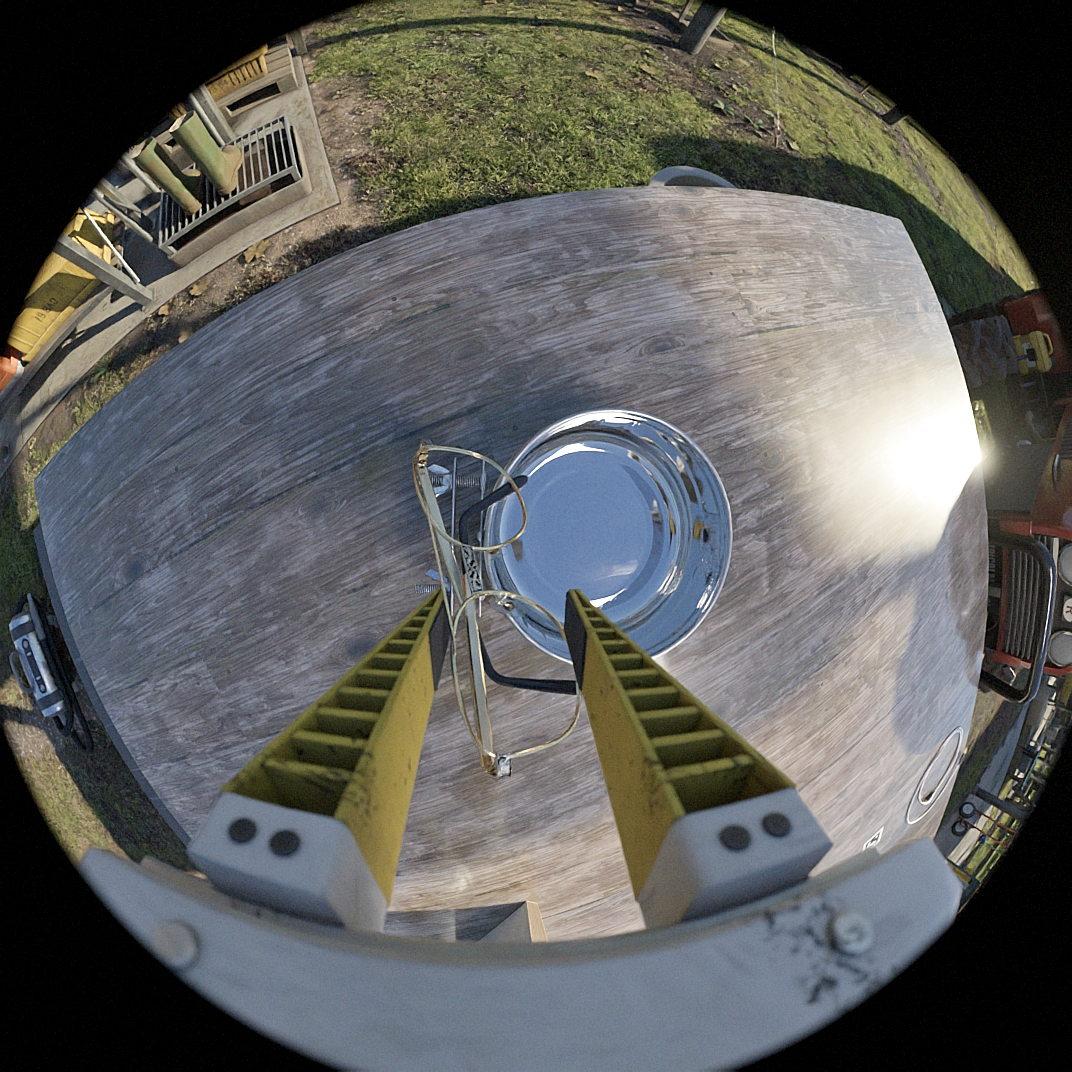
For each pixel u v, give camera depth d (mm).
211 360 233
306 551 262
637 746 62
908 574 362
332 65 807
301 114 849
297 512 259
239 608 256
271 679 265
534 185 1050
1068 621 337
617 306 279
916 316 340
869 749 385
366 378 258
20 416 737
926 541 365
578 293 274
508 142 1018
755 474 310
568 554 290
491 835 305
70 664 901
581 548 291
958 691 433
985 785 2482
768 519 316
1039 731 3358
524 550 284
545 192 1067
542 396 278
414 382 263
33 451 788
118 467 224
